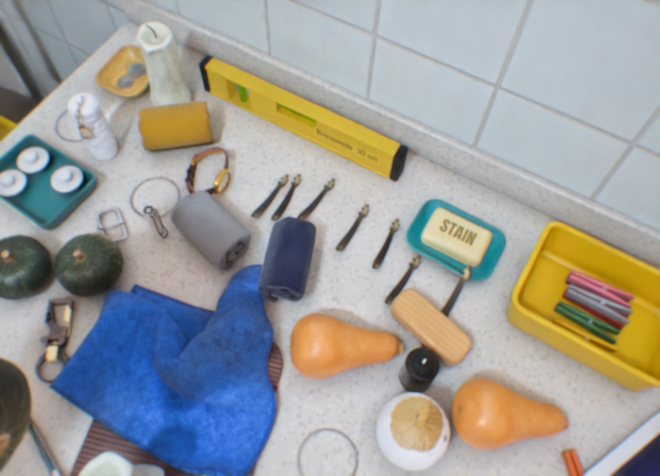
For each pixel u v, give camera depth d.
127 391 0.611
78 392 0.588
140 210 0.726
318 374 0.589
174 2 0.811
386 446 0.553
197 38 0.826
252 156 0.769
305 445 0.598
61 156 0.742
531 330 0.643
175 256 0.697
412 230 0.712
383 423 0.558
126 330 0.616
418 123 0.738
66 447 0.591
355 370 0.636
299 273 0.637
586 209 0.691
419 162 0.771
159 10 0.825
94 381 0.600
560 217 0.725
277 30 0.746
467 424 0.561
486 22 0.580
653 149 0.594
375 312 0.669
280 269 0.633
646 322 0.667
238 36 0.796
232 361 0.608
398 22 0.636
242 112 0.804
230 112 0.804
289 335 0.653
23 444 0.592
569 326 0.651
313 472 0.586
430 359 0.592
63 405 0.611
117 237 0.707
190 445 0.587
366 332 0.616
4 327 0.650
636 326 0.665
